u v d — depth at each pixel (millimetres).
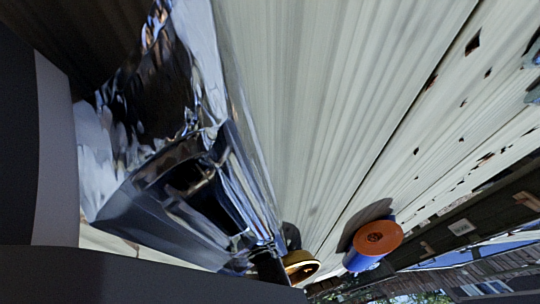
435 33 74
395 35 69
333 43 63
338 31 61
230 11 51
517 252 4247
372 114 87
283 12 54
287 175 96
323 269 378
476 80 98
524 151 195
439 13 70
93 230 93
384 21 65
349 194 136
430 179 168
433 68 84
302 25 57
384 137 101
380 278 2733
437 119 108
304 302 83
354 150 100
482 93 107
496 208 906
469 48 83
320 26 59
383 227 198
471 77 96
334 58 65
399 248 1365
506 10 80
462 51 84
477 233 975
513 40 91
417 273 5177
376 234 203
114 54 52
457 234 1027
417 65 79
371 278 3279
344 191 130
